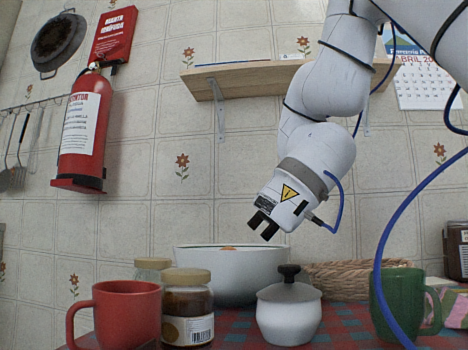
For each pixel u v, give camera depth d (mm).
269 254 497
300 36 865
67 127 759
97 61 867
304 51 851
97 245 842
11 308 858
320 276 540
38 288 853
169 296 318
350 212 724
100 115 804
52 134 979
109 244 834
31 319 833
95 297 254
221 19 939
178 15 983
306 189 330
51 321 817
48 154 962
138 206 842
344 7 312
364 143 755
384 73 665
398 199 703
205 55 914
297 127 395
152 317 262
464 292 456
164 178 845
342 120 781
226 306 524
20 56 1145
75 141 745
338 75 323
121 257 818
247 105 845
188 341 299
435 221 667
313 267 642
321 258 713
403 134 736
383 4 178
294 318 314
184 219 807
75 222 875
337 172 342
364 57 317
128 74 961
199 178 824
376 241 693
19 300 859
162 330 310
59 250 866
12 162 1000
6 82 1125
